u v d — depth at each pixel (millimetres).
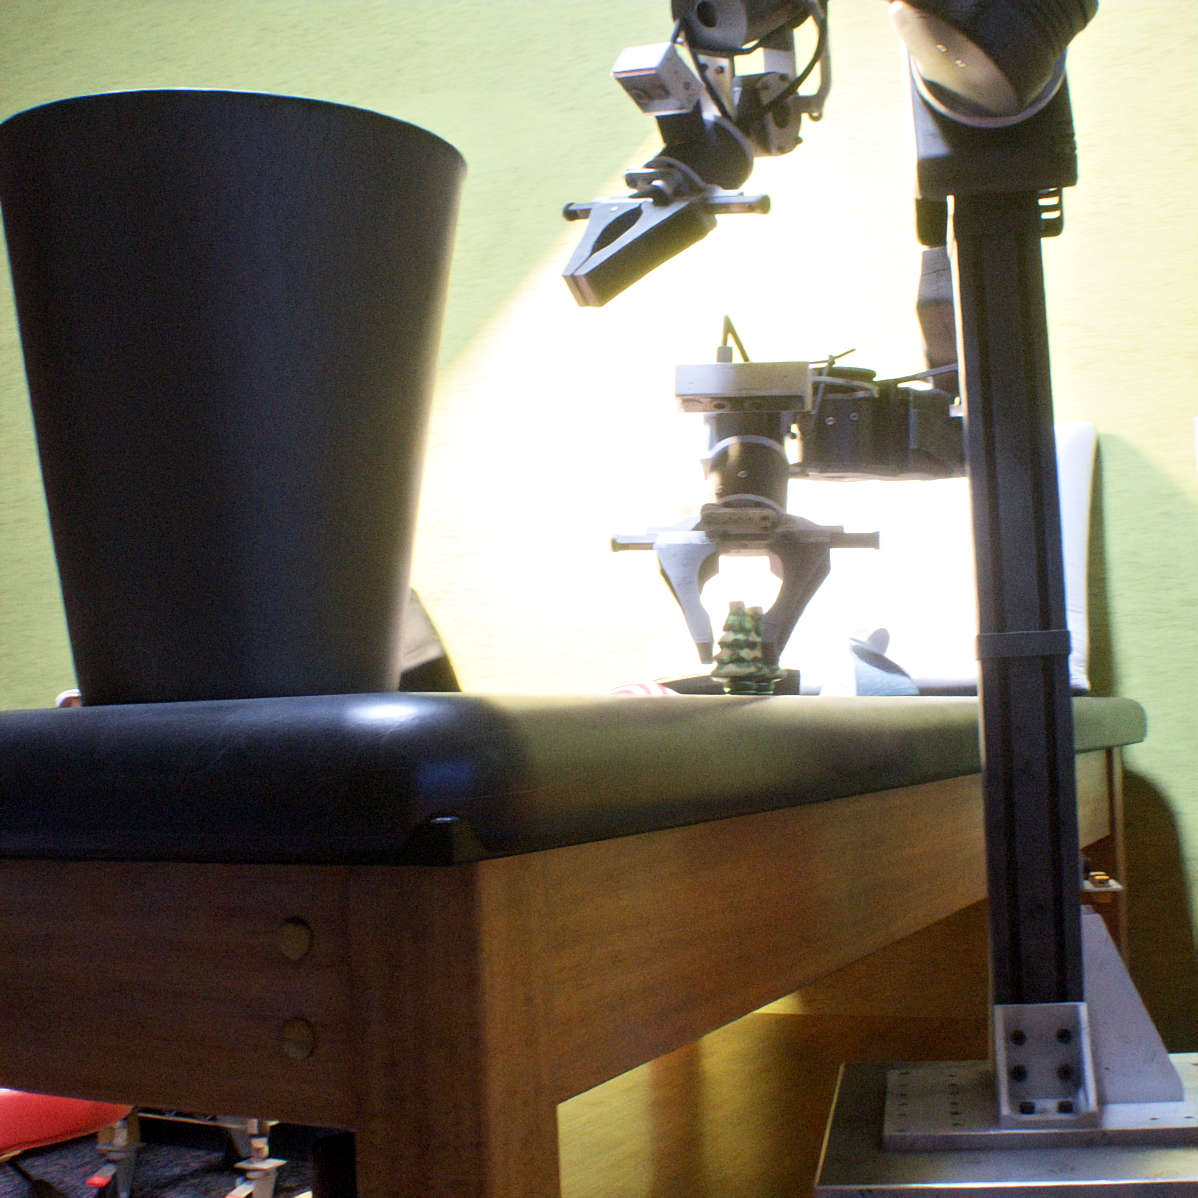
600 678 2726
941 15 974
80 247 807
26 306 834
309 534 822
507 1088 661
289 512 816
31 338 833
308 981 693
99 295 805
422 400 893
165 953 726
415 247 877
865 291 2571
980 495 1121
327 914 691
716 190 1045
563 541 2769
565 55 2823
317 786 603
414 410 883
